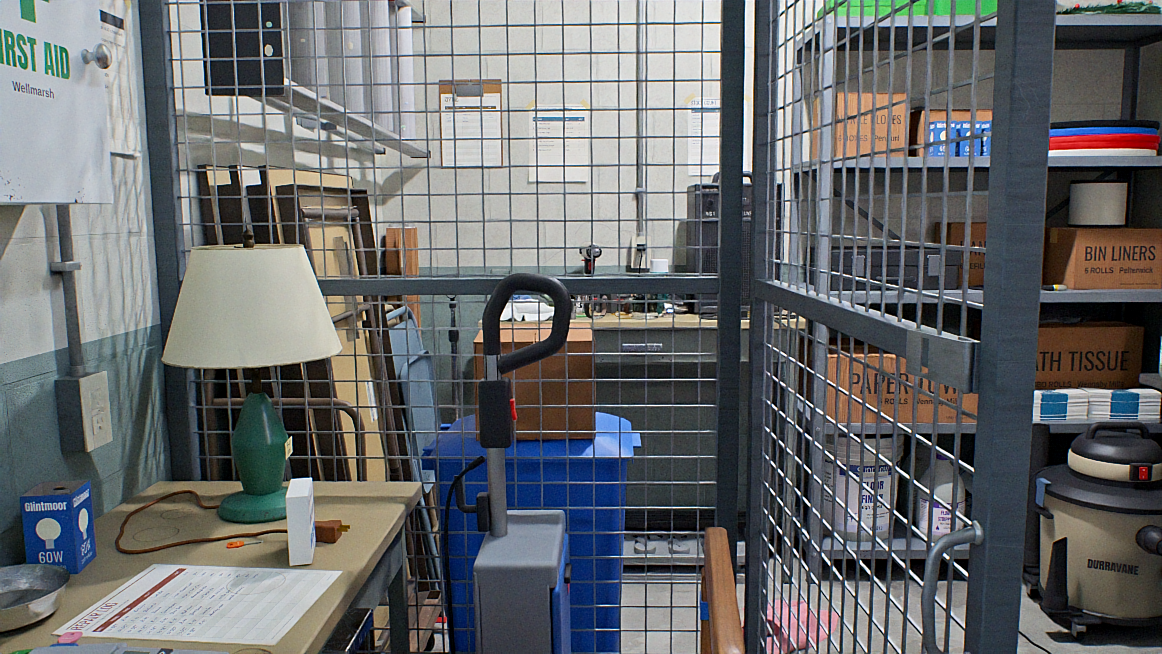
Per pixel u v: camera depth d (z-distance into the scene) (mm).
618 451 1779
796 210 3292
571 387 1784
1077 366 3078
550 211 3322
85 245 1445
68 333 1375
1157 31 2996
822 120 1231
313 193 2098
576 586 1823
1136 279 2962
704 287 1653
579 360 1777
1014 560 749
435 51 3254
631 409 3416
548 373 1778
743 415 3408
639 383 3361
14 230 1270
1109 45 3178
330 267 2159
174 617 1101
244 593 1171
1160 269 2958
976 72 786
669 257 3333
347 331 2218
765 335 1575
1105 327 3058
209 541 1359
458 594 1833
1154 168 3062
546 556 1368
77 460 1420
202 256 1374
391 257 3286
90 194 1235
